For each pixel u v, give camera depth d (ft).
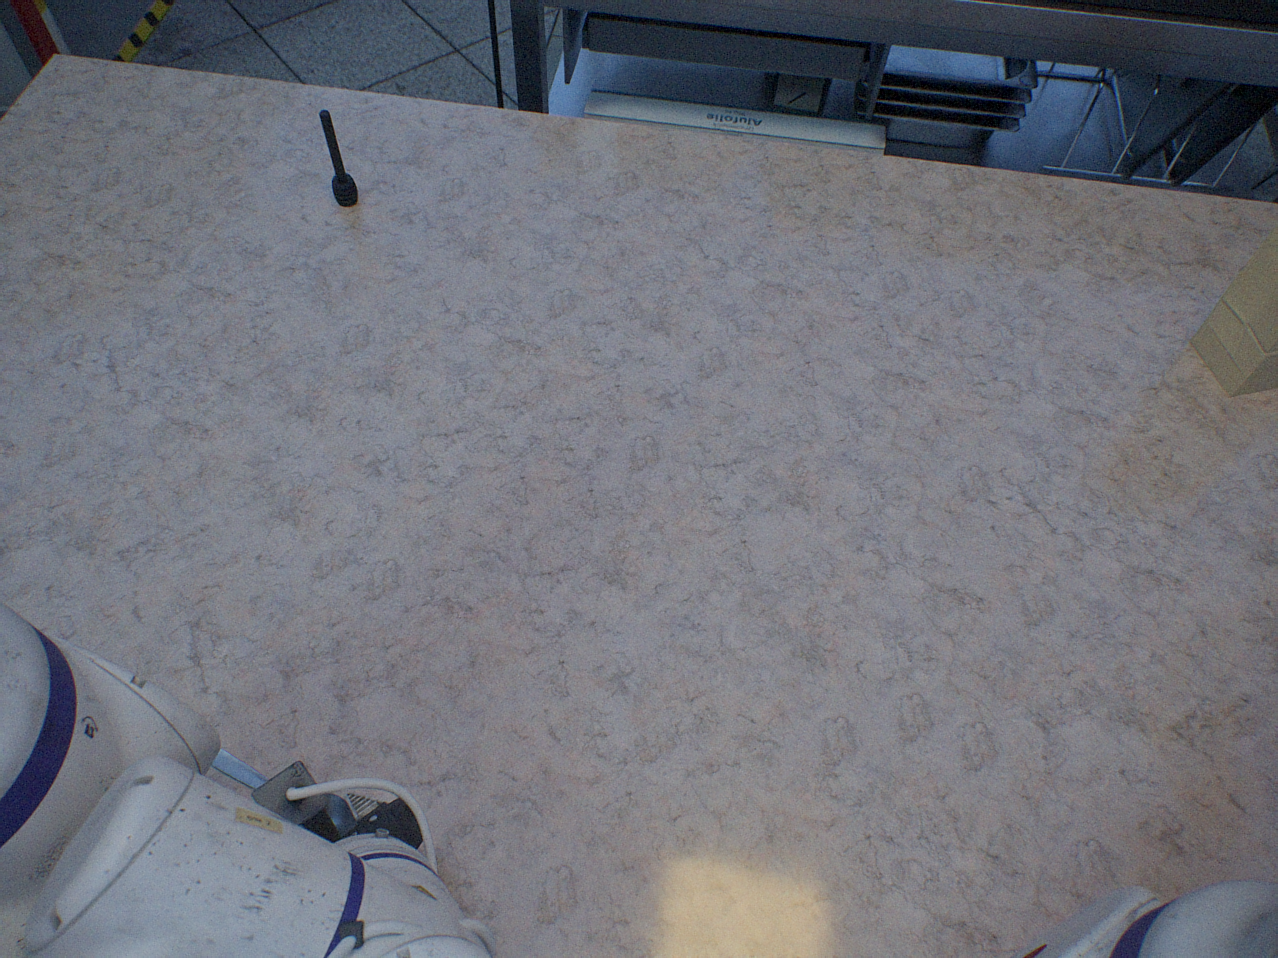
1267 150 8.024
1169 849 2.604
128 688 1.883
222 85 4.325
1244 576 3.053
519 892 2.526
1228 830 2.632
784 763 2.716
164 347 3.504
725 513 3.155
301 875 1.581
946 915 2.508
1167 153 5.281
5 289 3.647
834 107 5.537
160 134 4.140
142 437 3.289
